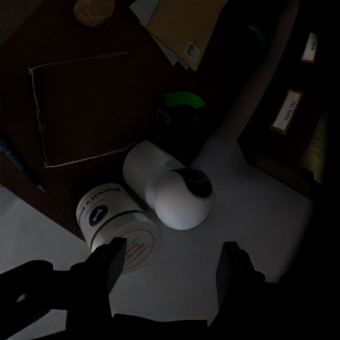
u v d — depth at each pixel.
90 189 0.386
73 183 0.396
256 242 0.210
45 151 0.382
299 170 0.172
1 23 1.113
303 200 0.175
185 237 0.320
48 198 0.399
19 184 0.391
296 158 0.179
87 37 0.350
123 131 0.383
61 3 0.338
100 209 0.333
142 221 0.282
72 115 0.373
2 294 0.079
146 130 0.386
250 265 0.073
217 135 0.391
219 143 0.376
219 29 0.357
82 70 0.360
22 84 0.359
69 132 0.378
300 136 0.186
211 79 0.376
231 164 0.327
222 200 0.304
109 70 0.362
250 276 0.058
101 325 0.053
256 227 0.224
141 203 0.415
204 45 0.353
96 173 0.395
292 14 0.314
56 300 0.093
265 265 0.177
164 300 0.269
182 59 0.356
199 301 0.223
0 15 1.105
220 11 0.341
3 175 0.386
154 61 0.363
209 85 0.378
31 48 0.349
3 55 0.349
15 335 0.425
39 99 0.365
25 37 0.346
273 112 0.244
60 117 0.372
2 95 0.361
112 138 0.385
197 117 0.383
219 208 0.300
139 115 0.380
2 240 0.807
